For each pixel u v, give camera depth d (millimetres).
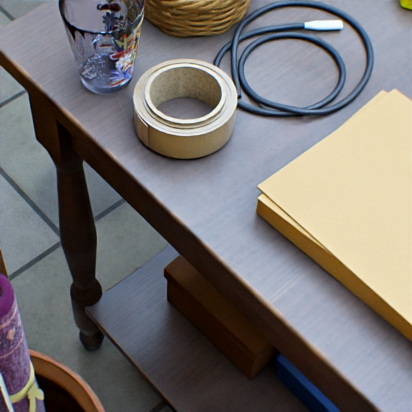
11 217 1810
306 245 807
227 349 1377
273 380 1375
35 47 996
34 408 944
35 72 972
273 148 898
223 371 1386
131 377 1585
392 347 757
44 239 1775
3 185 1863
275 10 1029
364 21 1014
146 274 1500
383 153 845
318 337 764
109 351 1618
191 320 1430
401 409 722
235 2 965
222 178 875
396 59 975
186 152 876
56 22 1022
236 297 953
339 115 924
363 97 940
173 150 876
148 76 906
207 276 987
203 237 831
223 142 890
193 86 929
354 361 749
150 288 1483
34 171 1885
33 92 977
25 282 1713
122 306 1462
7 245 1767
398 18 1016
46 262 1741
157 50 990
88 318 1496
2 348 817
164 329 1434
